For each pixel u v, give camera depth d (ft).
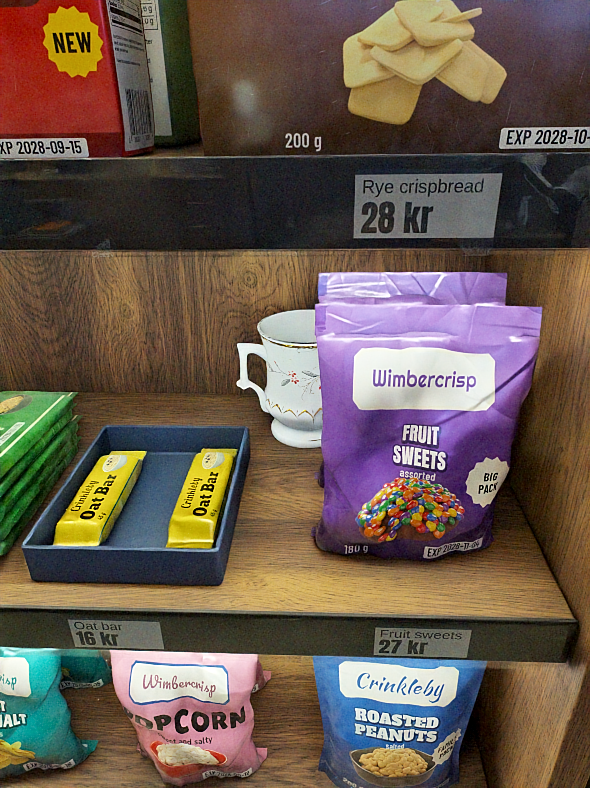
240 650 1.135
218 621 1.099
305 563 1.217
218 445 1.575
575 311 1.093
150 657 1.469
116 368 1.921
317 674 1.476
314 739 1.757
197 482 1.347
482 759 1.698
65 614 1.109
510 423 1.063
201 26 0.724
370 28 0.711
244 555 1.241
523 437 1.372
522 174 0.705
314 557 1.233
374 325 1.042
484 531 1.204
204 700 1.478
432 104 0.747
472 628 1.078
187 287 1.779
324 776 1.660
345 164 0.708
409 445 1.093
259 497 1.424
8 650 1.497
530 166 0.700
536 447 1.288
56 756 1.618
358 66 0.732
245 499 1.418
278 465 1.550
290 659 2.012
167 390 1.952
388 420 1.070
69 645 1.151
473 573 1.185
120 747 1.743
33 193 0.741
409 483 1.110
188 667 1.473
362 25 0.710
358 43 0.720
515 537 1.281
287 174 0.717
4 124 0.792
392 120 0.759
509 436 1.085
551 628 1.069
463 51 0.718
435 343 1.015
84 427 1.749
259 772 1.672
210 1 0.711
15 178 0.733
